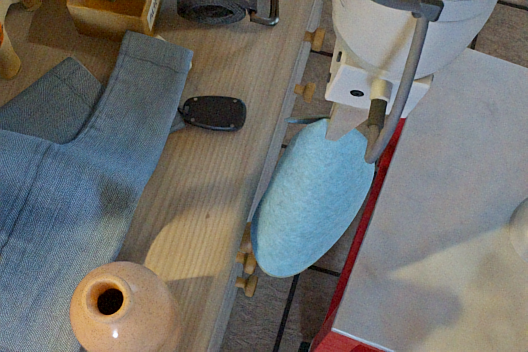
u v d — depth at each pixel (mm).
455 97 994
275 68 826
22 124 796
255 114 811
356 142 624
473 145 975
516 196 957
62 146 741
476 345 904
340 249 1458
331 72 465
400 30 379
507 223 947
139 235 773
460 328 910
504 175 964
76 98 805
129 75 798
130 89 797
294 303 1428
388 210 950
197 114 796
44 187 726
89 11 780
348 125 540
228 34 837
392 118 377
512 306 918
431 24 370
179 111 808
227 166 794
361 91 450
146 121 789
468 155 972
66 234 729
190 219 778
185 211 780
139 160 768
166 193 785
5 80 820
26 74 822
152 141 783
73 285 718
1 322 689
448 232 943
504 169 967
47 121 799
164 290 626
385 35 387
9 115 794
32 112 798
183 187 787
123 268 614
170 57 791
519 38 1587
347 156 633
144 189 786
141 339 602
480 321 912
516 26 1595
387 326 910
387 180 961
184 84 797
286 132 1524
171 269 763
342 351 1054
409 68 361
